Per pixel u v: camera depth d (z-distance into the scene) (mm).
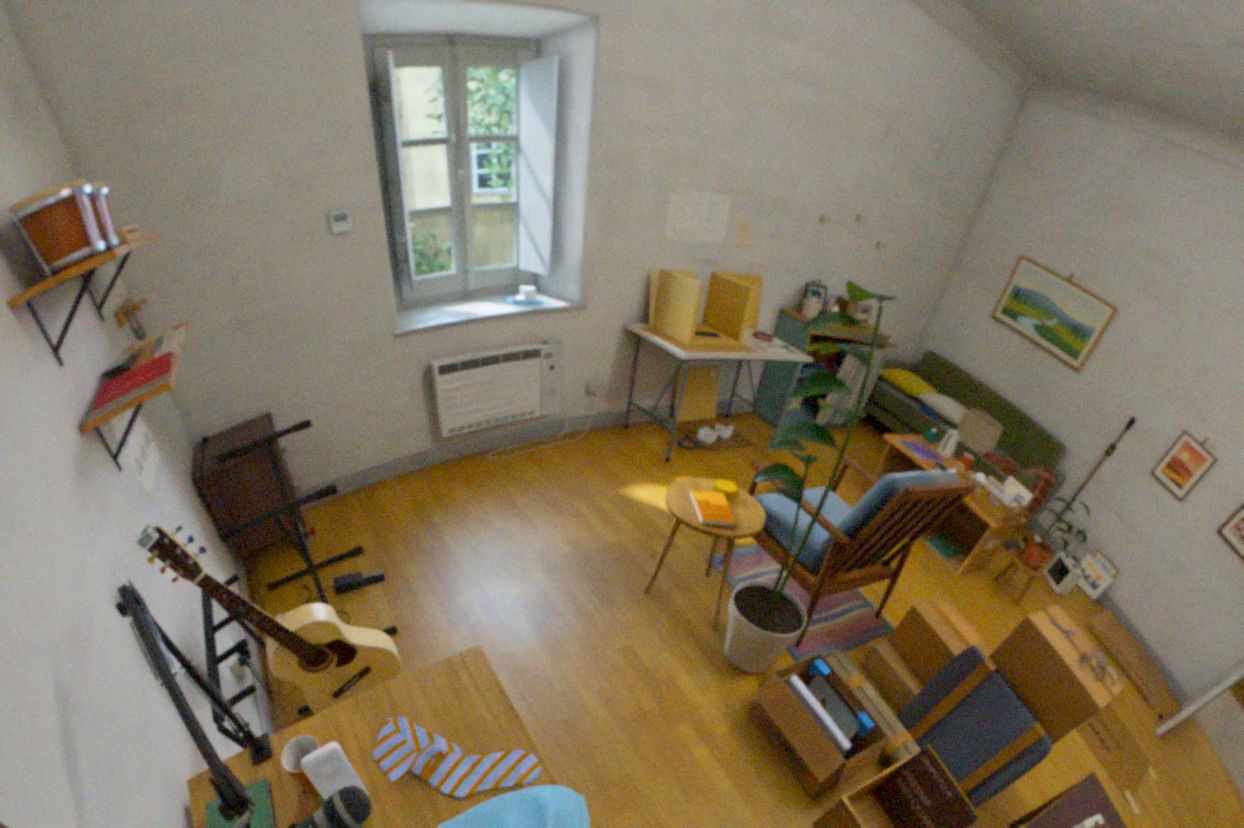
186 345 1319
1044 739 1434
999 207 1602
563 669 1988
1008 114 1046
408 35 706
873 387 2949
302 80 635
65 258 406
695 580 2255
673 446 2788
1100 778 2047
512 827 910
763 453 2865
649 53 856
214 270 1118
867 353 969
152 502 1115
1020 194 1428
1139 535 2246
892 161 1428
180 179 743
